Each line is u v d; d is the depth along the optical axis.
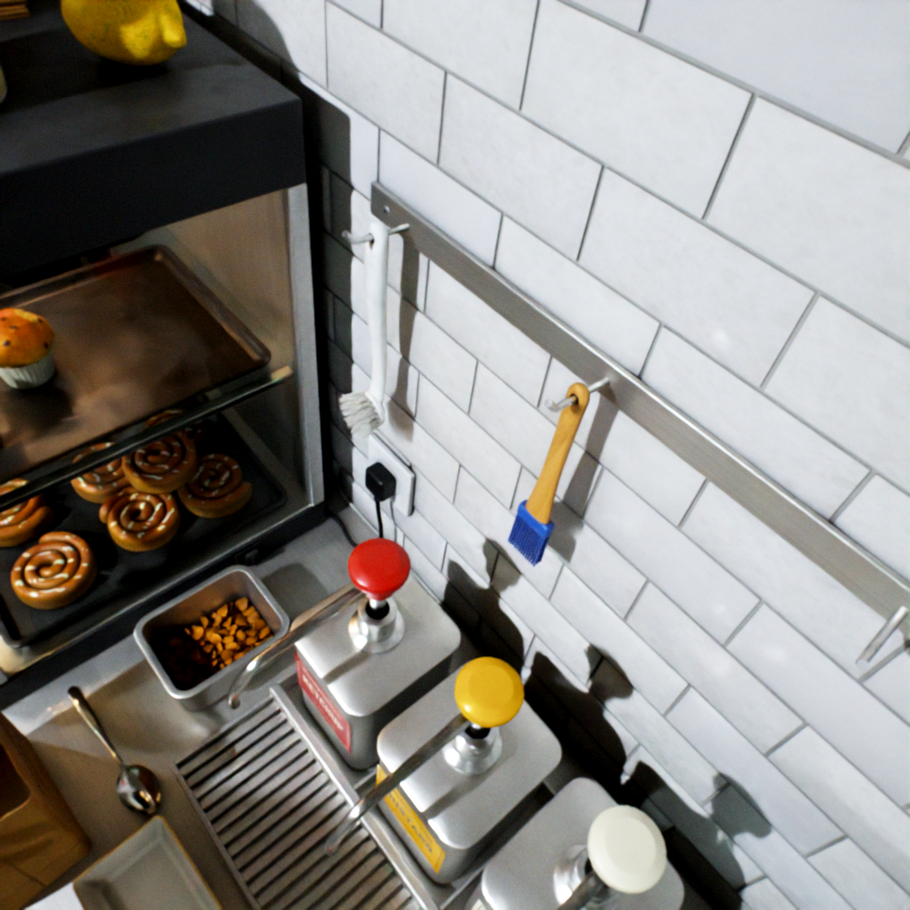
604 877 0.501
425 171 0.597
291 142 0.615
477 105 0.518
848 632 0.476
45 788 0.709
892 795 0.512
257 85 0.603
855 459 0.420
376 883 0.749
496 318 0.611
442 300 0.661
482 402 0.687
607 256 0.489
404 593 0.771
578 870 0.576
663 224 0.444
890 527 0.419
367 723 0.716
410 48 0.551
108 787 0.796
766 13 0.347
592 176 0.470
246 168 0.602
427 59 0.542
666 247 0.450
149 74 0.597
